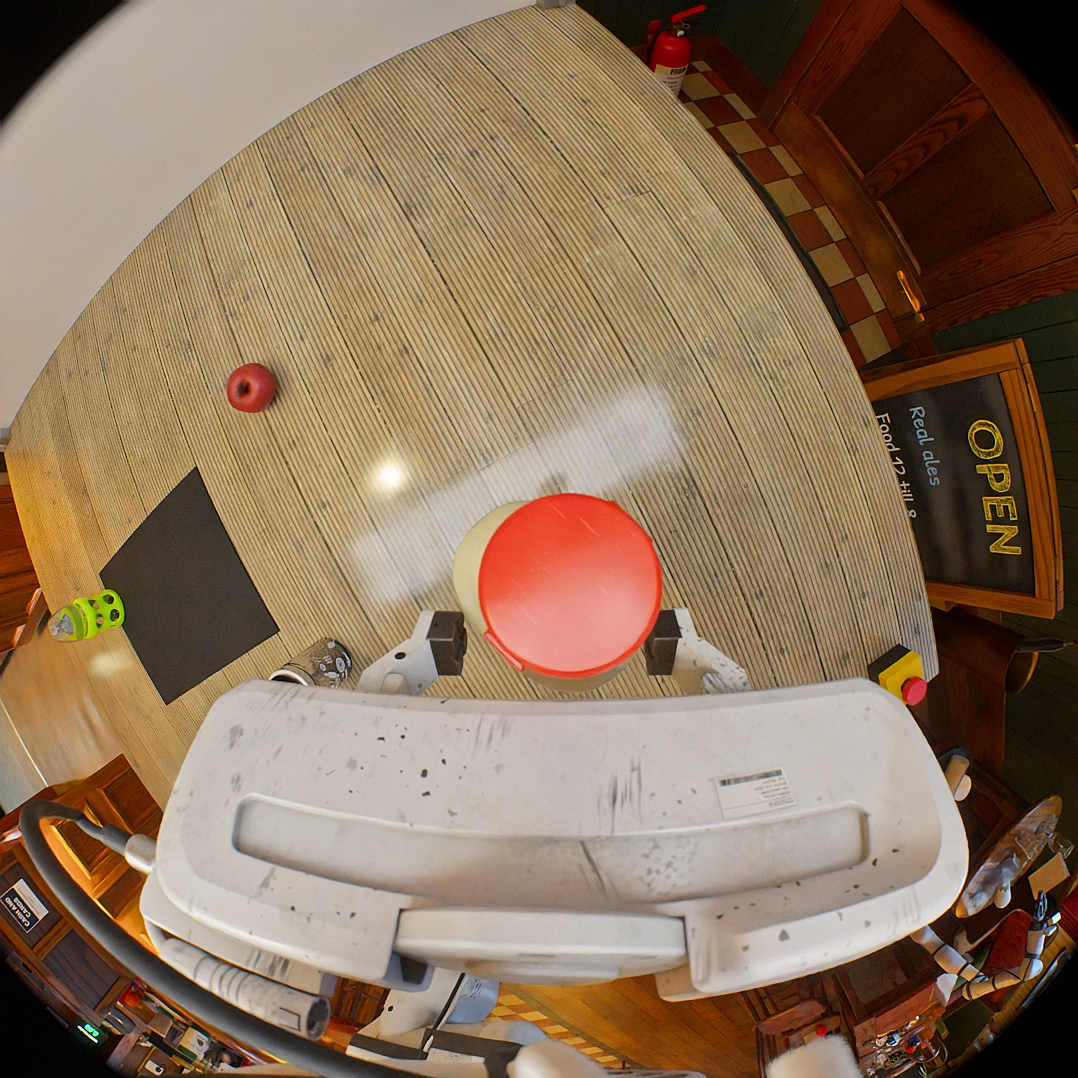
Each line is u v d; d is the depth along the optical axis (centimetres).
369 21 34.2
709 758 9.2
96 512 56.5
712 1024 191.4
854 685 10.4
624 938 5.3
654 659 14.6
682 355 49.8
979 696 145.8
